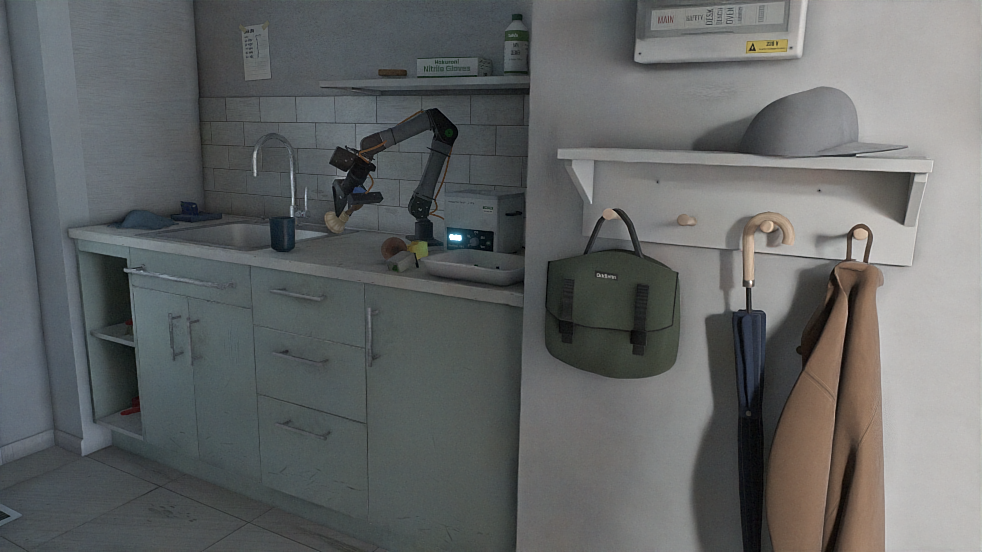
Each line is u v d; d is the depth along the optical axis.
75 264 2.581
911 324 1.237
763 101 1.295
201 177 3.023
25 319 2.637
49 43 2.413
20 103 2.510
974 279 1.180
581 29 1.443
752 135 1.166
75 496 2.400
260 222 2.730
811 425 1.195
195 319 2.292
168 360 2.403
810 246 1.280
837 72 1.228
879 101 1.204
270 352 2.140
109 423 2.668
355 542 2.164
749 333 1.301
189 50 2.899
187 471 2.559
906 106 1.186
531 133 1.538
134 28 2.677
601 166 1.452
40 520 2.251
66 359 2.650
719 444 1.447
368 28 2.475
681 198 1.382
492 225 2.043
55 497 2.391
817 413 1.192
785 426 1.214
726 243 1.354
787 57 1.230
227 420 2.299
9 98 2.502
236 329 2.200
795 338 1.338
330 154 2.651
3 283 2.555
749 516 1.368
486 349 1.744
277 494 2.329
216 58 2.875
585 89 1.460
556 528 1.682
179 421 2.431
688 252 1.411
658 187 1.401
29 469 2.582
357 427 2.011
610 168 1.443
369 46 2.486
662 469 1.520
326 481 2.114
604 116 1.450
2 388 2.594
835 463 1.211
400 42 2.419
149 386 2.484
